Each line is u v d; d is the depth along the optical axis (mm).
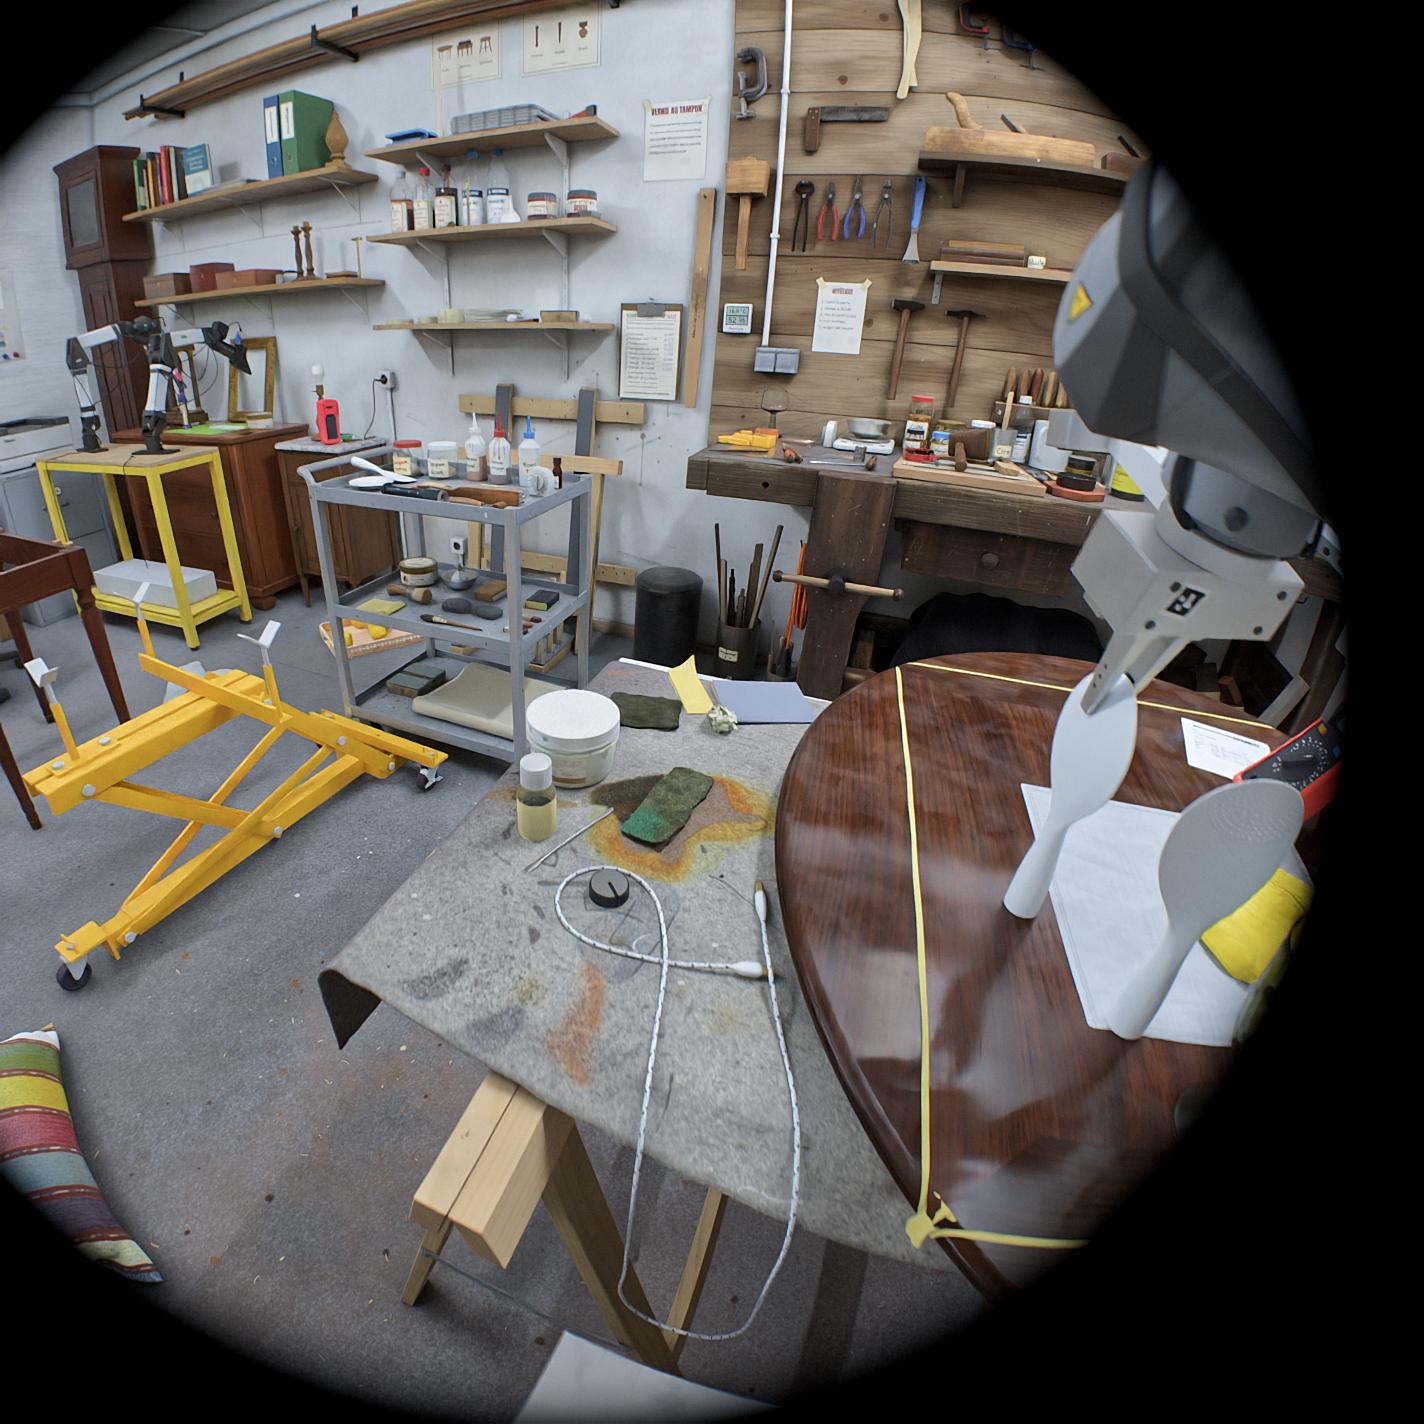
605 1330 805
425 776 1867
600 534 2712
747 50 1748
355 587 2924
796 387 2162
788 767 680
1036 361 1835
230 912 1481
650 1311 588
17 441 2676
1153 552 321
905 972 452
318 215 2629
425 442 2881
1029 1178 318
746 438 1981
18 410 3054
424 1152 1034
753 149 1909
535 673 2252
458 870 593
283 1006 1271
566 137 2061
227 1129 1042
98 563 3097
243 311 2997
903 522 1700
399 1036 1227
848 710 776
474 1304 833
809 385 2143
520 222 2099
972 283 1823
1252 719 754
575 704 725
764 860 613
